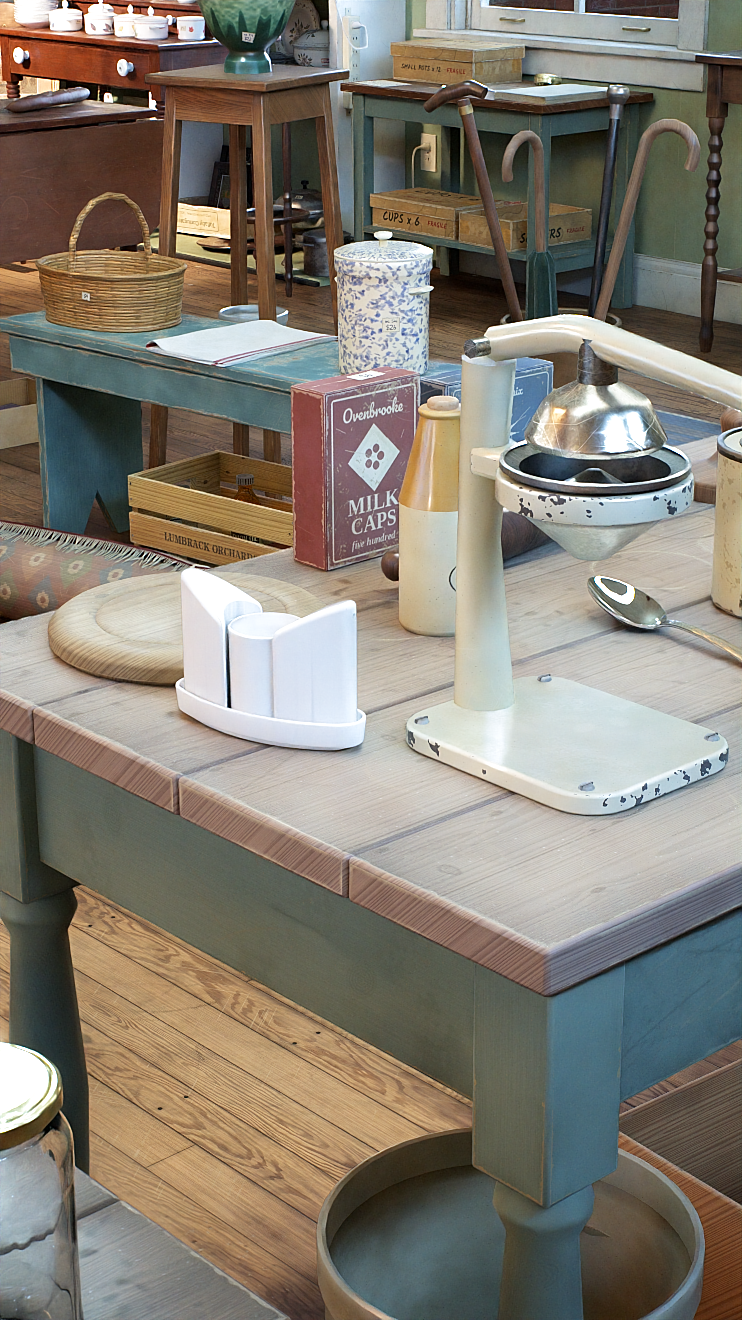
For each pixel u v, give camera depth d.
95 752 1.415
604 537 1.288
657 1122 2.109
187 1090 2.504
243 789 1.334
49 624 1.571
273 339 4.076
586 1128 1.241
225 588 1.419
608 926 1.168
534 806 1.309
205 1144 2.400
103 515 4.631
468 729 1.384
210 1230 2.252
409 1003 1.308
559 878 1.218
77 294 4.169
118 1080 2.525
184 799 1.352
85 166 4.946
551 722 1.395
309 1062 2.560
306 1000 1.385
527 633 1.593
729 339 6.226
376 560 1.756
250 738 1.403
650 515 1.268
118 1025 2.641
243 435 5.004
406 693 1.482
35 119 4.903
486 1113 1.254
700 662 1.536
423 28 7.069
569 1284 1.282
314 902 1.355
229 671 1.423
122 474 4.481
